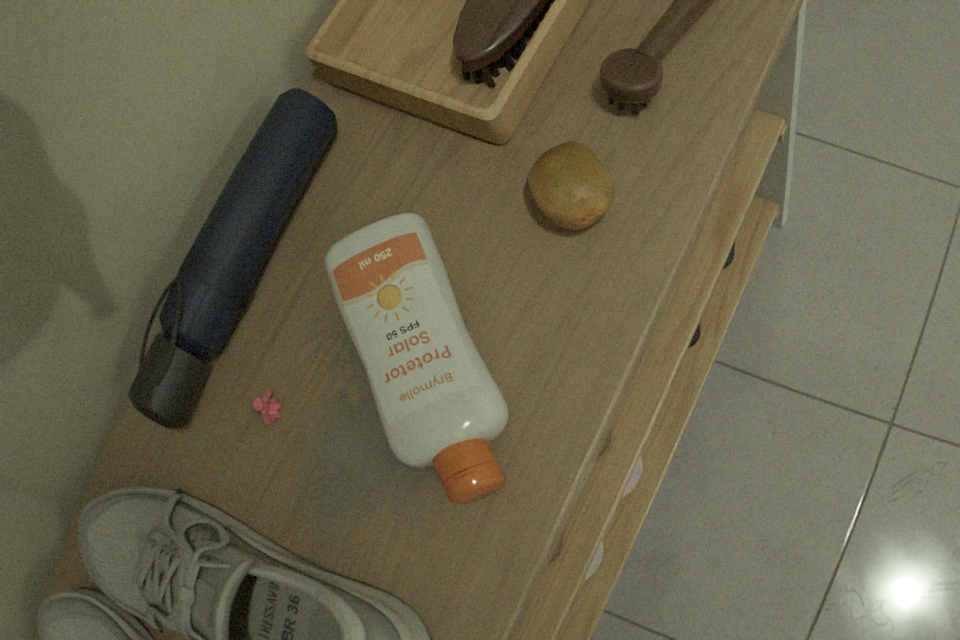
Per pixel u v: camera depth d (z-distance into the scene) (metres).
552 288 0.481
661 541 0.815
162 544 0.341
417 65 0.556
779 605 0.775
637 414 0.640
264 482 0.418
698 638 0.759
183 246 0.497
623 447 0.627
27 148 0.343
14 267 0.347
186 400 0.417
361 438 0.434
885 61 1.110
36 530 0.371
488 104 0.537
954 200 1.003
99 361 0.429
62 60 0.356
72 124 0.375
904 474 0.841
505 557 0.401
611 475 0.615
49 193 0.367
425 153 0.530
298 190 0.495
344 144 0.536
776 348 0.921
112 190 0.419
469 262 0.490
